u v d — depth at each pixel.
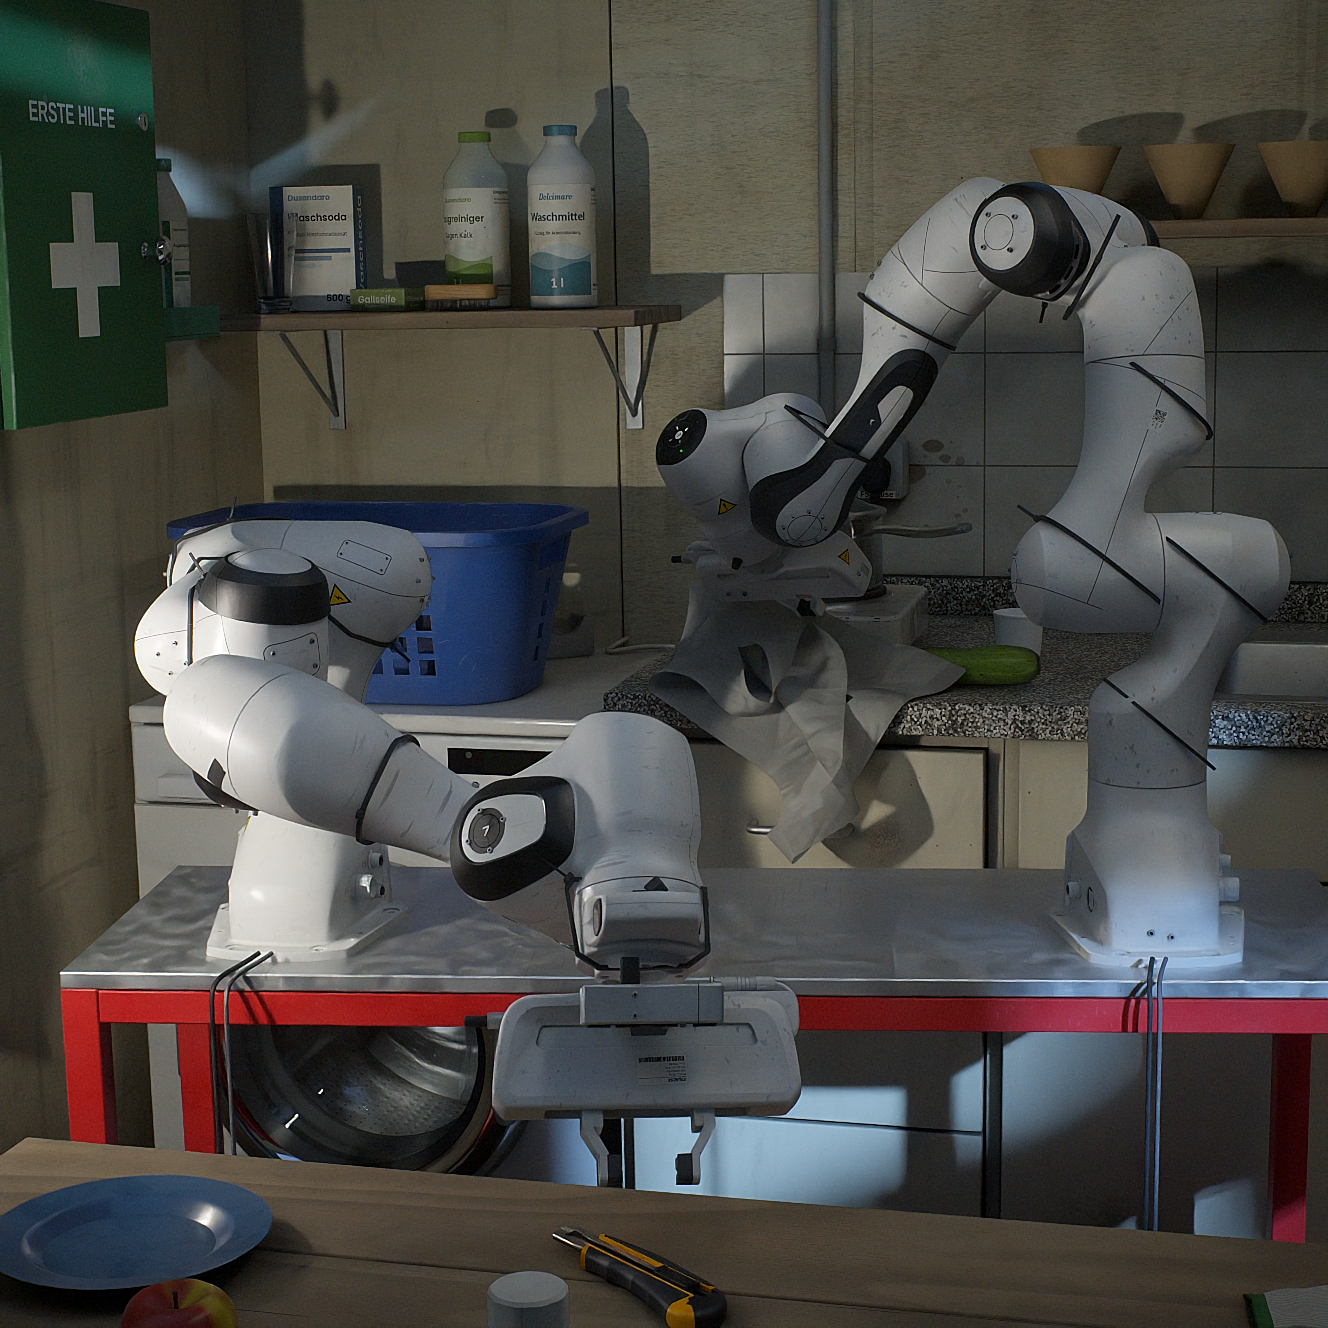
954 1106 2.690
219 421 3.299
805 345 3.211
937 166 3.135
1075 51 3.066
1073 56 3.068
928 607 3.220
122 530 3.029
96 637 2.969
